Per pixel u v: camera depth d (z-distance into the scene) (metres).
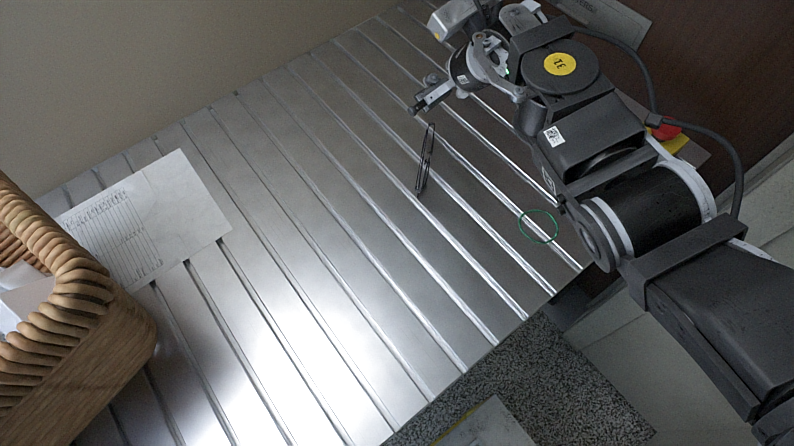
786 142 0.625
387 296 0.588
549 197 0.657
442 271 0.602
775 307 0.214
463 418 1.126
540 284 0.600
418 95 0.514
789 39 0.575
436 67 0.807
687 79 0.726
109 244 0.643
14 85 0.559
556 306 1.394
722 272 0.250
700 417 0.994
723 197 0.763
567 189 0.334
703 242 0.275
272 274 0.610
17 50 0.534
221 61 0.730
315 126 0.739
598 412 1.243
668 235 0.298
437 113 0.743
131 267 0.623
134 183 0.696
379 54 0.820
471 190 0.665
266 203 0.668
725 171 0.763
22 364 0.334
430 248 0.620
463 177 0.677
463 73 0.472
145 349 0.489
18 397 0.348
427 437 1.230
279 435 0.510
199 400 0.532
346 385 0.534
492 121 0.729
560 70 0.344
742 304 0.221
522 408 1.257
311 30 0.802
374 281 0.599
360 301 0.587
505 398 1.272
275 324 0.587
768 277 0.225
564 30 0.356
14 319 0.453
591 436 1.214
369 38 0.843
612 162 0.329
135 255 0.632
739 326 0.216
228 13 0.678
